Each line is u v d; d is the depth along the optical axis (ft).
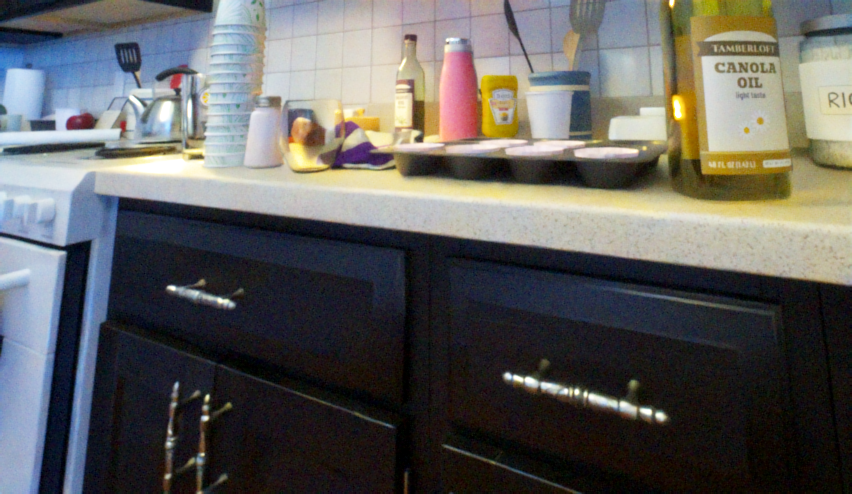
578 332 1.256
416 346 1.541
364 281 1.589
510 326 1.342
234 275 1.874
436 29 4.040
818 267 1.012
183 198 2.016
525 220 1.319
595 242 1.226
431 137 3.352
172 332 2.096
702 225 1.121
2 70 7.370
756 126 1.239
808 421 1.069
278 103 2.320
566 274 1.327
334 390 1.664
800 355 1.091
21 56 7.586
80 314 2.318
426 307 1.543
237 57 2.376
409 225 1.488
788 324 1.109
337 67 4.501
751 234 1.074
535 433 1.287
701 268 1.205
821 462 1.050
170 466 1.753
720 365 1.104
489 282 1.405
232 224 1.989
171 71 4.455
